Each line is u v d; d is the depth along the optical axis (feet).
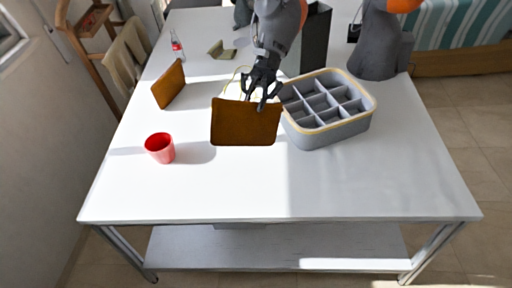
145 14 6.392
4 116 4.288
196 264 4.619
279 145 3.916
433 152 3.639
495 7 6.768
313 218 3.240
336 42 5.388
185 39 5.902
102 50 6.568
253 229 4.911
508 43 7.350
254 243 4.756
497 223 5.461
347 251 4.559
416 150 3.679
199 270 4.675
